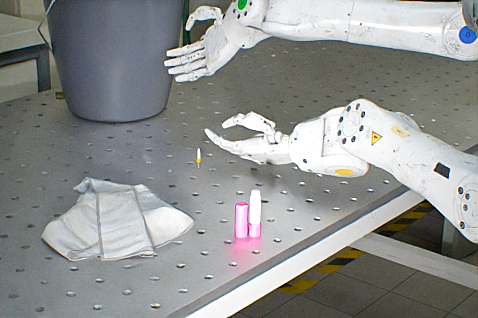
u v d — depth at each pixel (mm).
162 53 1824
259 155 1540
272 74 2221
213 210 1465
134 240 1330
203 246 1344
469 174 1156
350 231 1497
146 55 1798
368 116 1369
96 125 1848
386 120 1352
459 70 2279
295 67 2285
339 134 1417
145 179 1583
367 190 1555
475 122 1898
